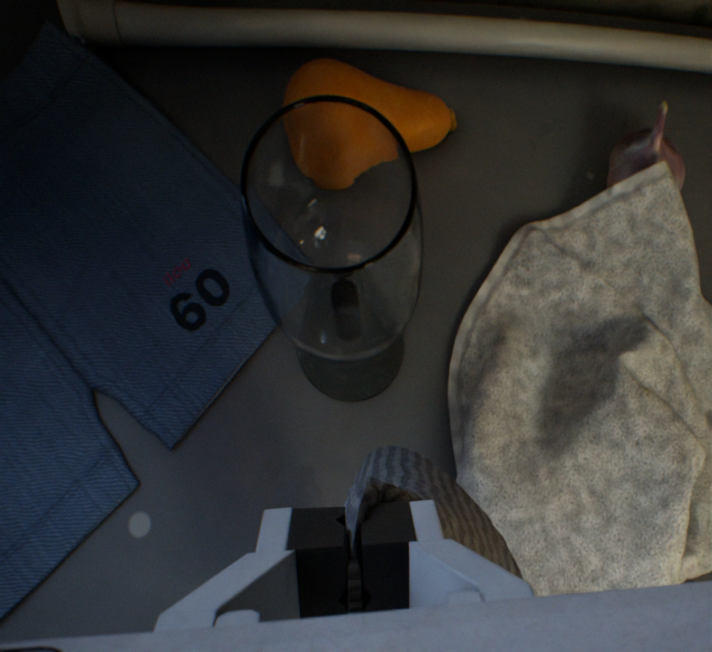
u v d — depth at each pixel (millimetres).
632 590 87
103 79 439
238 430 416
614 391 409
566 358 453
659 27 540
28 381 398
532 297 462
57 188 426
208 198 441
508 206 481
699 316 453
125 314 416
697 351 458
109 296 417
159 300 422
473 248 469
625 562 390
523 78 506
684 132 521
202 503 404
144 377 410
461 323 452
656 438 400
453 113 470
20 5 451
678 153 471
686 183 511
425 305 454
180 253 430
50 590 379
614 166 471
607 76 520
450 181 477
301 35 459
